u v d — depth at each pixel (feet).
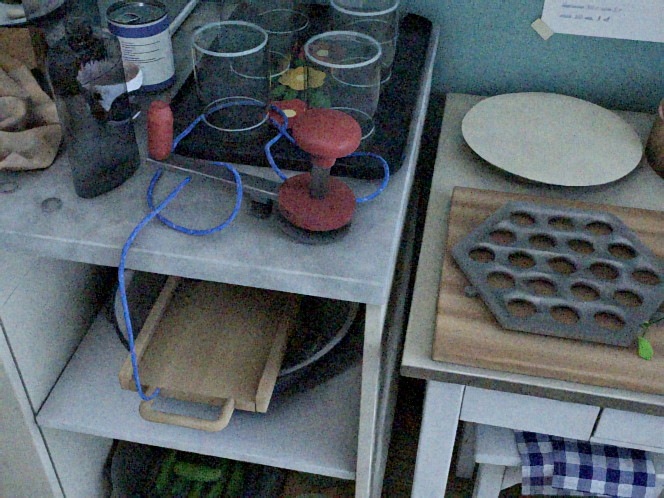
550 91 4.091
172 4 3.923
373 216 2.760
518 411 2.930
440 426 3.052
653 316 2.799
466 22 3.940
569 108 3.879
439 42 4.034
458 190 3.396
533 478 3.697
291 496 4.588
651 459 3.687
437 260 3.136
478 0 3.858
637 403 2.623
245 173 2.712
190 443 3.517
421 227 4.818
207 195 2.838
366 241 2.655
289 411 3.659
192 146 2.971
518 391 2.696
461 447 4.981
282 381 3.538
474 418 3.003
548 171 3.435
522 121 3.771
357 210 2.784
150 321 3.457
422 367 2.715
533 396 2.862
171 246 2.620
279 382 3.532
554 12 3.821
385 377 3.557
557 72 4.018
